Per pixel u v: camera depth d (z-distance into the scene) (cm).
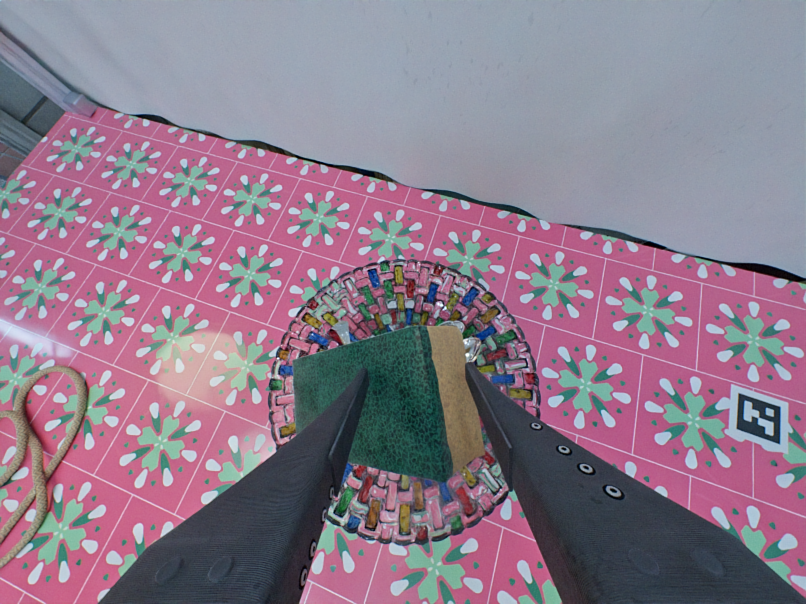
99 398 39.0
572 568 5.6
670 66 22.3
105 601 5.4
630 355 36.7
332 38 29.9
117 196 49.0
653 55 22.3
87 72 47.4
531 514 7.5
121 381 39.6
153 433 37.3
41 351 41.5
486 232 43.0
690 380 35.5
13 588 33.2
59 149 52.9
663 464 33.0
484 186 41.5
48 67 51.0
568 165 33.6
